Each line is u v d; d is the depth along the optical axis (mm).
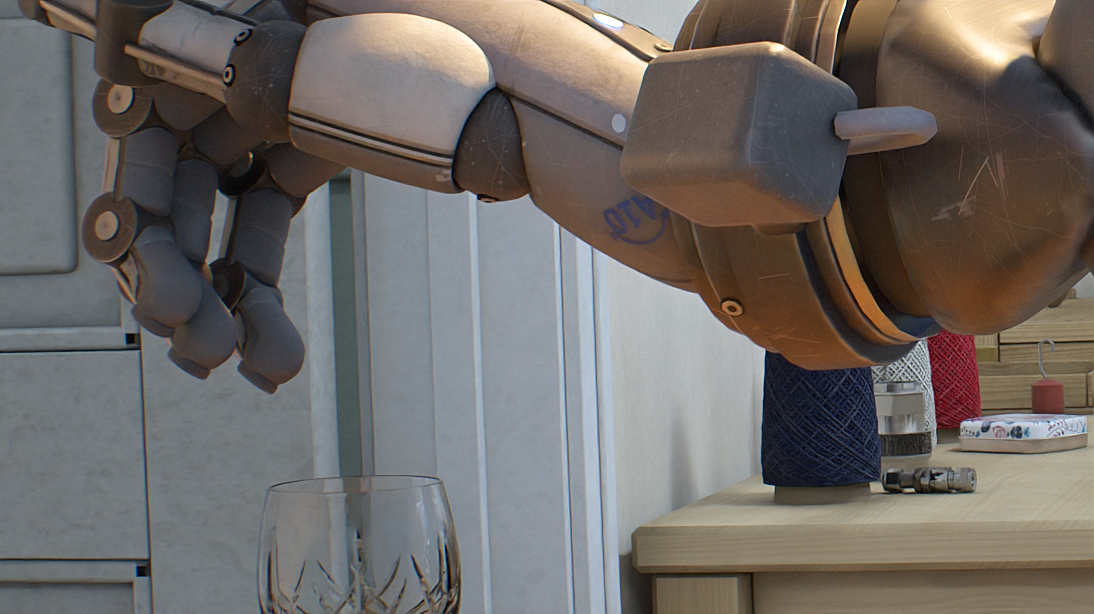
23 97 1714
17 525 1713
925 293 439
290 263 1686
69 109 1714
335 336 2344
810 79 367
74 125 1718
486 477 1726
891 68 431
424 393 1731
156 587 1701
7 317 1726
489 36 465
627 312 1869
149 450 1700
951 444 2350
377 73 460
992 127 419
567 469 1727
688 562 1813
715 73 368
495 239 1723
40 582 1725
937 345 2353
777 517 1851
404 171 464
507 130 460
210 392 1694
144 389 1700
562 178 457
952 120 422
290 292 1686
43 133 1712
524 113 459
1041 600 1812
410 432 1732
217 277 512
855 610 1828
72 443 1707
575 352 1726
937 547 1791
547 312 1719
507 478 1724
